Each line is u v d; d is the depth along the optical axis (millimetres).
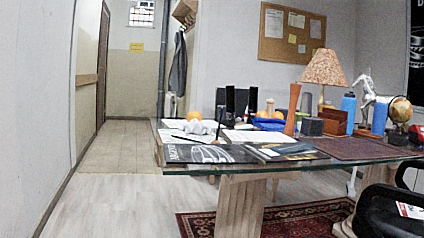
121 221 1749
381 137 1309
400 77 2324
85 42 2863
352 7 2871
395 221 849
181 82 3172
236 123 1499
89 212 1803
